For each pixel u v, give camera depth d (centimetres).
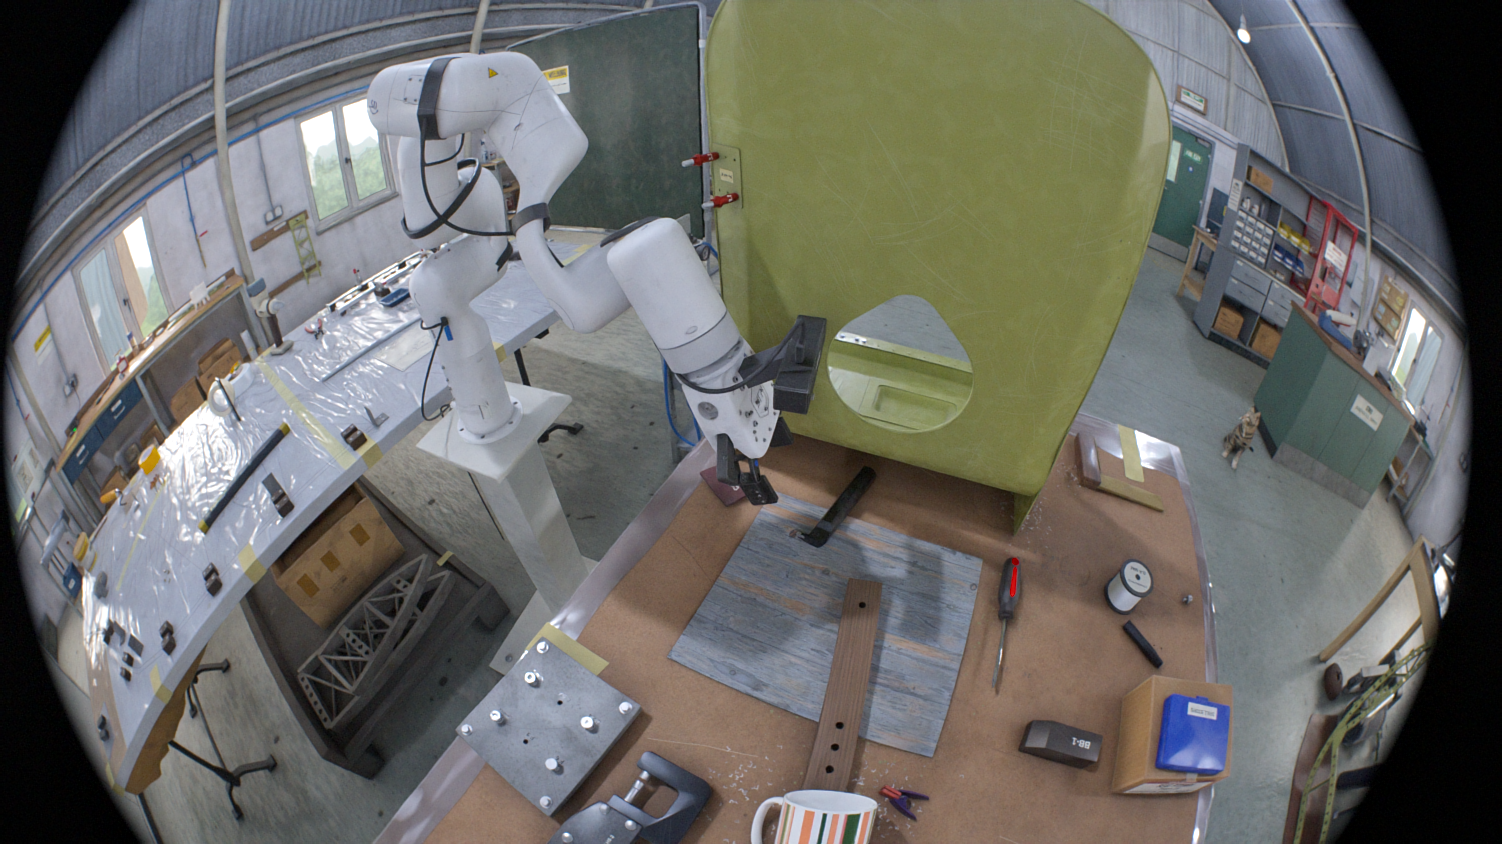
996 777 36.2
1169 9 271.3
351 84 242.8
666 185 297.7
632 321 276.8
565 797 35.0
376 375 106.0
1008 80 28.2
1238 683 83.9
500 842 30.8
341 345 121.2
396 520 142.8
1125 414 208.5
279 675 79.2
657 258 39.2
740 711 45.5
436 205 51.2
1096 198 31.0
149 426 145.6
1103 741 35.8
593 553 155.0
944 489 69.8
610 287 45.0
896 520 65.7
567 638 51.5
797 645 51.4
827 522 62.5
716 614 54.8
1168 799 25.7
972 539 62.2
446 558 131.2
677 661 49.9
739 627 53.4
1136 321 301.4
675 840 32.4
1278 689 71.0
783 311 54.4
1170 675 39.5
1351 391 105.9
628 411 213.0
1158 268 435.1
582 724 40.8
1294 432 151.2
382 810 74.2
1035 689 43.7
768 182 44.4
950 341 260.1
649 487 178.5
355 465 81.1
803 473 73.2
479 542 155.7
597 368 239.7
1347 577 85.3
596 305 44.9
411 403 96.0
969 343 47.0
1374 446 94.9
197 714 64.6
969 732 41.1
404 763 88.8
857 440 63.8
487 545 155.0
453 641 112.8
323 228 282.8
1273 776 43.6
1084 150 28.8
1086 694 41.4
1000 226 37.4
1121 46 20.6
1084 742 34.4
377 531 121.2
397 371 106.9
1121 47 20.7
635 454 192.0
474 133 390.8
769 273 51.7
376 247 342.0
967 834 31.6
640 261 39.1
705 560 61.3
